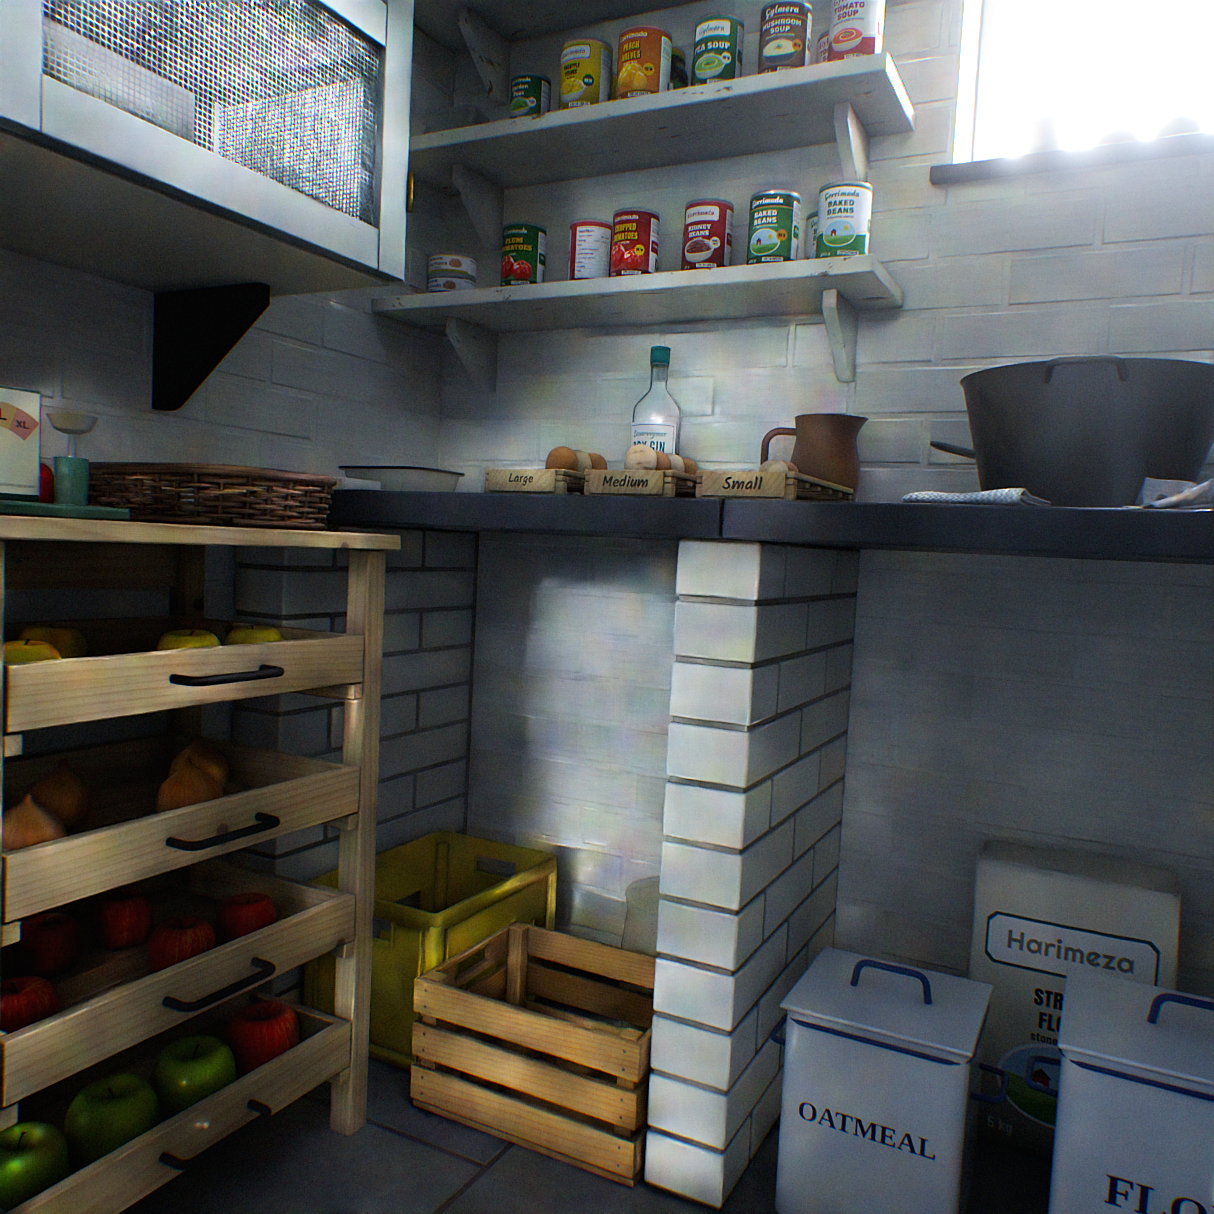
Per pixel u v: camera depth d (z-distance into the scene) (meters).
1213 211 1.377
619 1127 1.257
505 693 1.942
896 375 1.580
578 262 1.639
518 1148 1.324
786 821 1.348
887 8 1.569
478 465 1.953
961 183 1.528
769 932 1.307
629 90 1.553
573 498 1.223
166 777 1.388
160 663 1.009
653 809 1.804
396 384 1.865
